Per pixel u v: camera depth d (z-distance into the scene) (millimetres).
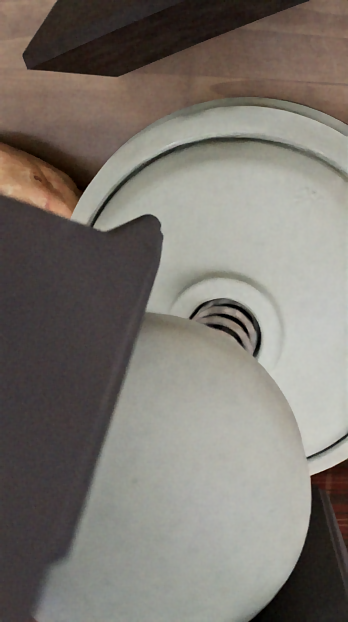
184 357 83
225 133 173
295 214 161
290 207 161
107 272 65
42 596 84
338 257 161
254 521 81
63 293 52
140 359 82
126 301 66
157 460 79
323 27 282
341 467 314
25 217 53
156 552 79
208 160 167
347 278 161
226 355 86
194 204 163
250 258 160
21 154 290
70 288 54
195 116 179
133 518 79
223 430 80
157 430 79
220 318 146
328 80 286
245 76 291
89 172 307
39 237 53
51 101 304
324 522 103
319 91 287
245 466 80
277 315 156
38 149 309
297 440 86
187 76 294
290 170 164
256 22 286
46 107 305
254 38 287
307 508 87
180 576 80
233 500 80
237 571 81
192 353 84
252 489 81
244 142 171
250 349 148
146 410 80
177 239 163
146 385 81
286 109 183
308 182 163
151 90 297
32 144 309
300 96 289
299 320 161
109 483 79
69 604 83
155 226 96
